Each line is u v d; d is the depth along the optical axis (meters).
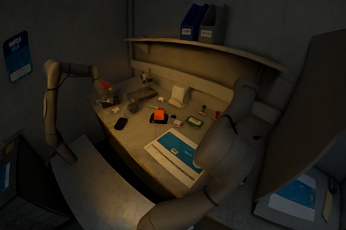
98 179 0.589
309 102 0.256
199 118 0.831
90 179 0.575
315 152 0.147
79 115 1.117
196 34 0.580
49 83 0.334
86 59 0.931
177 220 0.153
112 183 0.589
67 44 0.691
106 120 0.760
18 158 0.335
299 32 0.288
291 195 0.303
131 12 0.973
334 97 0.106
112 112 0.809
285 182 0.226
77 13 0.591
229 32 0.594
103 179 0.597
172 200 0.205
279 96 0.557
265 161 0.500
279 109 0.586
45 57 0.563
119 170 1.299
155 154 0.582
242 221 0.296
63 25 0.555
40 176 0.559
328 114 0.129
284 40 0.386
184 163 0.548
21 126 0.506
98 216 0.401
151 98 1.016
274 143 0.499
